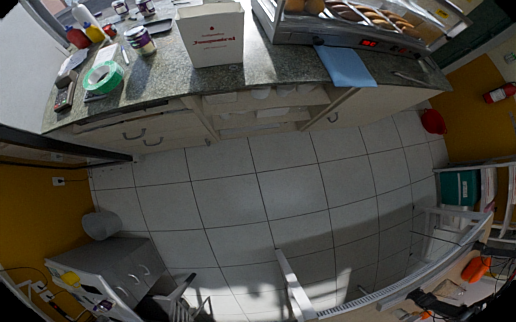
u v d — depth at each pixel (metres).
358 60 0.455
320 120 0.974
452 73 1.062
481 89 0.779
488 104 0.760
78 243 0.750
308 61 0.445
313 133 1.374
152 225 1.160
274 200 1.263
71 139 0.530
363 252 1.213
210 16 0.232
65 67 0.384
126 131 0.630
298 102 0.731
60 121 0.364
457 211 0.800
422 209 1.185
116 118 0.544
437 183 1.385
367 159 1.368
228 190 1.256
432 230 1.282
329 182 1.312
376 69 0.464
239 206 1.239
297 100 0.733
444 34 0.277
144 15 0.448
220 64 0.419
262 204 1.252
